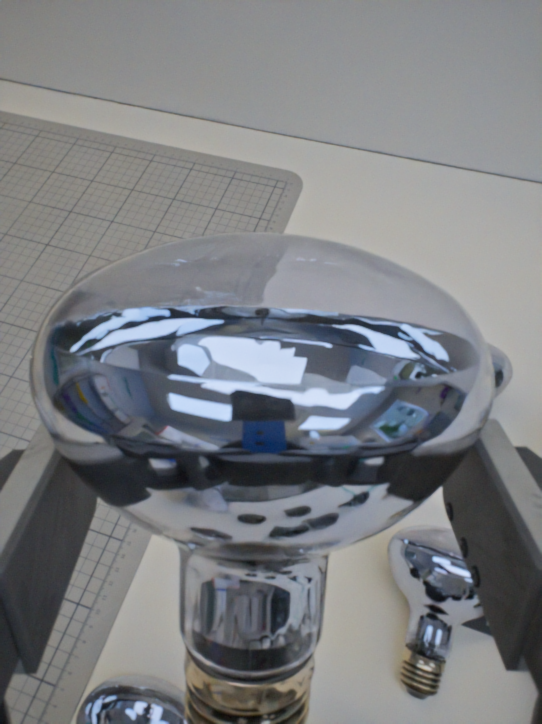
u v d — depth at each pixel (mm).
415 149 642
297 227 605
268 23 579
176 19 608
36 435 102
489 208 610
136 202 630
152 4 603
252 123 685
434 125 611
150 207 625
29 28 679
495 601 91
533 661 82
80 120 710
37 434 103
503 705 379
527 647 84
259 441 68
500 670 389
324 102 631
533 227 594
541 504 87
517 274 563
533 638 82
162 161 663
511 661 86
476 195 620
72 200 634
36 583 87
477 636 400
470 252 579
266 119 674
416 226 600
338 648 399
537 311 539
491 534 92
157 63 660
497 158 620
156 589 422
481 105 577
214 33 607
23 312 556
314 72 606
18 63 728
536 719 78
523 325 532
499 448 98
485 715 376
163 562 432
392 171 644
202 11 591
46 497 91
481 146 614
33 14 661
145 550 437
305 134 673
